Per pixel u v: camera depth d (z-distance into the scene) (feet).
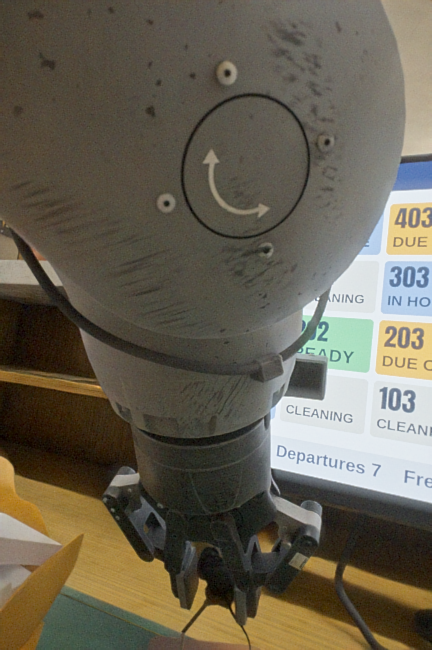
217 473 0.696
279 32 0.291
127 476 0.941
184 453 0.677
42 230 0.331
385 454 1.267
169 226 0.325
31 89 0.270
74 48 0.262
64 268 0.355
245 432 0.693
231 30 0.279
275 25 0.289
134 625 1.145
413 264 1.314
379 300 1.337
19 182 0.306
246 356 0.564
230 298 0.384
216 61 0.281
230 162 0.309
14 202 0.318
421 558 1.912
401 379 1.280
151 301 0.374
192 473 0.693
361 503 1.277
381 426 1.282
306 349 1.403
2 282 2.399
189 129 0.291
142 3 0.260
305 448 1.358
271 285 0.388
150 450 0.707
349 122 0.336
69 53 0.263
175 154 0.297
